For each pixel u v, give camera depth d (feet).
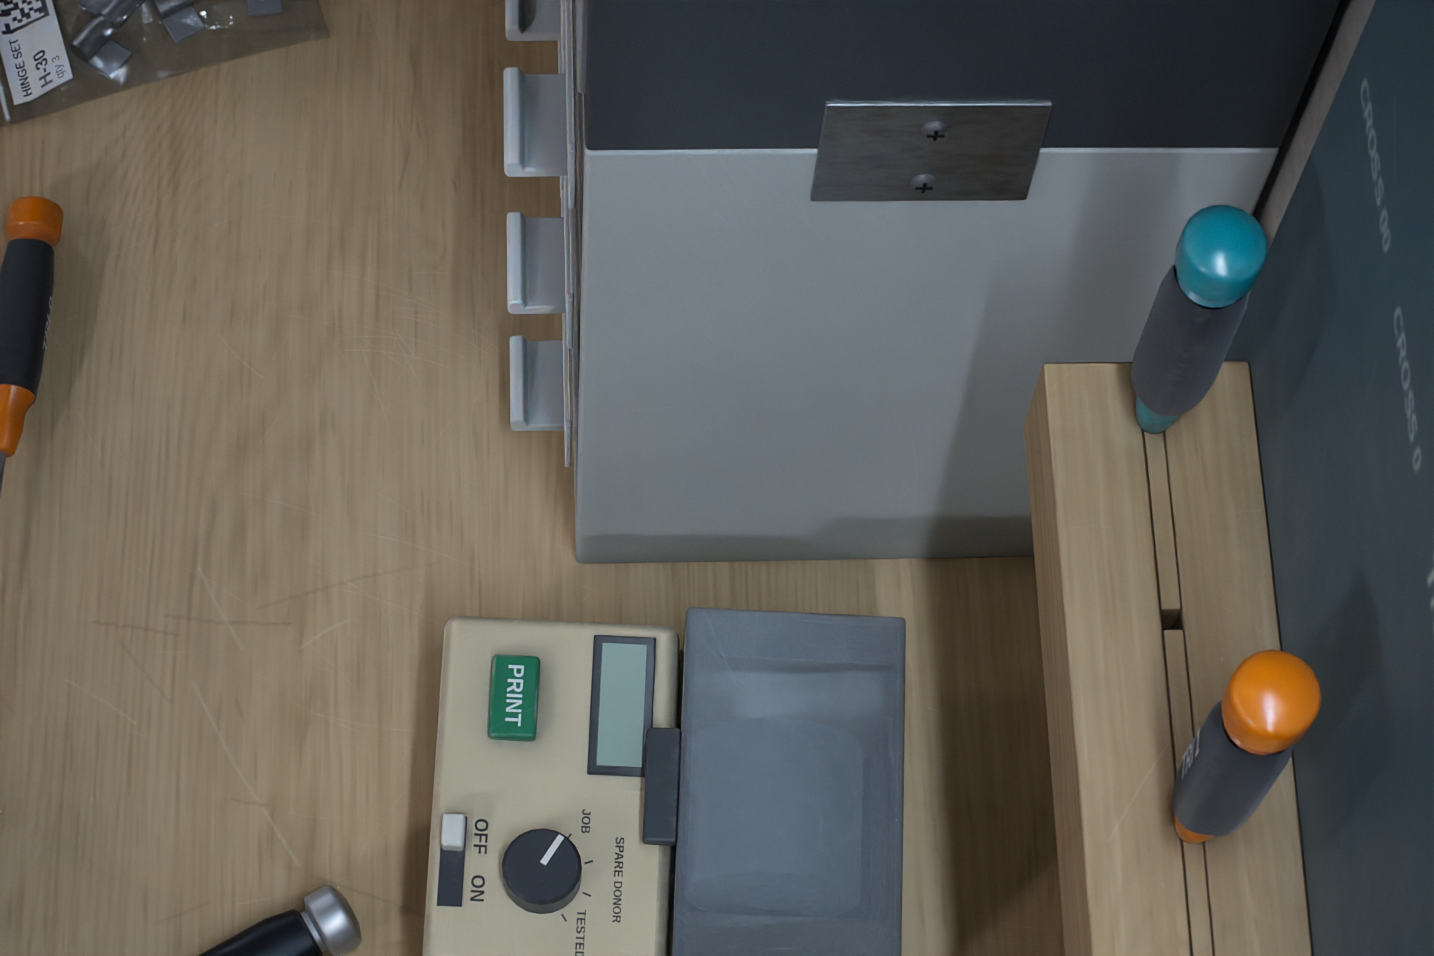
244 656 2.985
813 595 3.038
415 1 3.284
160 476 3.054
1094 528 2.195
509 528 3.051
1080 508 2.201
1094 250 2.476
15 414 3.030
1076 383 2.240
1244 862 2.102
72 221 3.162
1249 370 2.253
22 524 3.027
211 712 2.960
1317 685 1.866
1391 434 1.879
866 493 2.904
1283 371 2.153
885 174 2.345
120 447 3.065
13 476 3.047
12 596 2.997
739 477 2.860
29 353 3.046
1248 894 2.093
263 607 3.005
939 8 2.140
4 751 2.934
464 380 3.111
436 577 3.027
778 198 2.380
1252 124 2.300
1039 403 2.263
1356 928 1.968
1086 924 2.090
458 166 3.207
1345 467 1.989
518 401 3.006
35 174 3.181
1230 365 2.251
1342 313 1.990
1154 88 2.248
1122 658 2.157
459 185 3.198
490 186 3.200
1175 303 2.036
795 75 2.216
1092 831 2.106
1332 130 2.004
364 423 3.087
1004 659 3.021
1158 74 2.230
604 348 2.606
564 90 2.584
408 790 2.940
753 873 2.732
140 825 2.912
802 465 2.840
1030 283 2.525
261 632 2.995
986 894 2.926
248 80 3.237
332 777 2.941
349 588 3.018
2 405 3.029
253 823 2.919
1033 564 3.062
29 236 3.102
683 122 2.271
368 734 2.960
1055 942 2.910
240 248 3.158
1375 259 1.907
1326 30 2.181
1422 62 1.793
